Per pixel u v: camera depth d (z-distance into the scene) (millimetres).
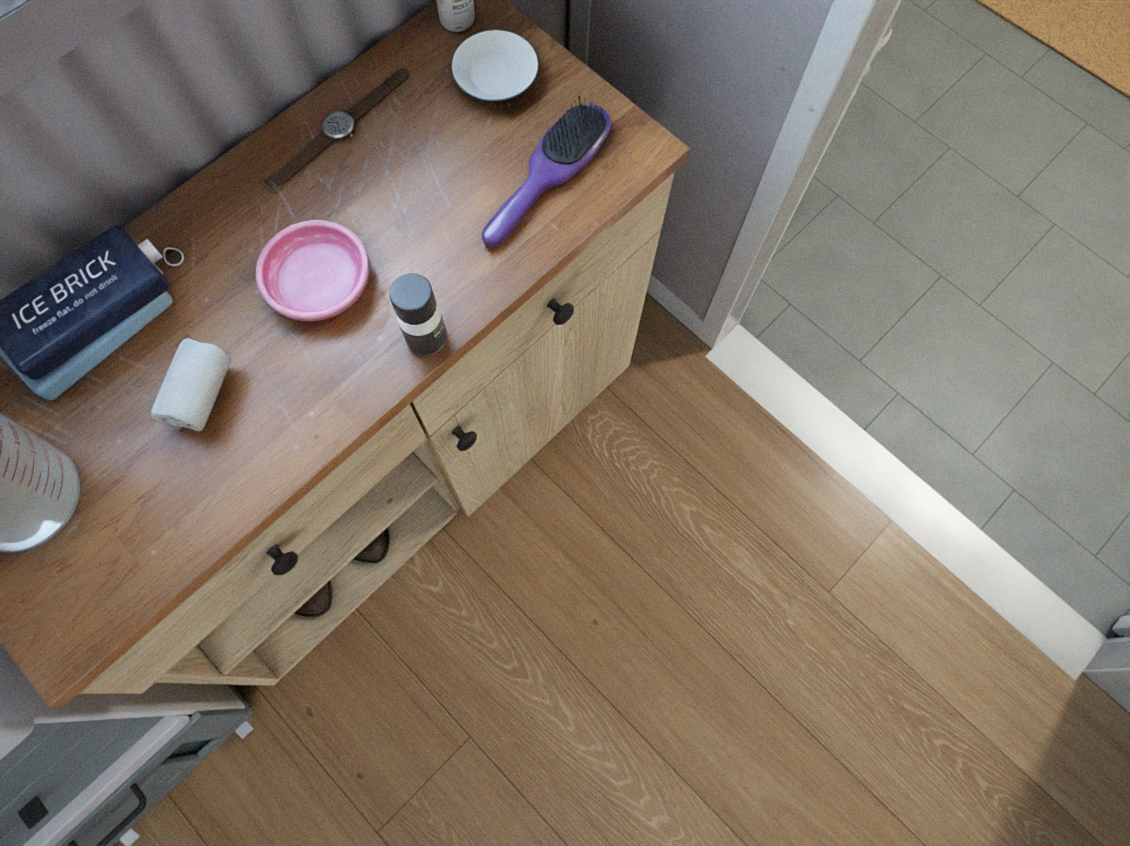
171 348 878
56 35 724
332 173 953
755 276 1496
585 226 933
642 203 1006
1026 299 1778
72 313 820
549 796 1444
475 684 1506
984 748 1476
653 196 1017
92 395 859
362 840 1418
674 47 1160
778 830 1429
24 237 857
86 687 805
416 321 797
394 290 782
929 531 1605
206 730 1281
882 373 1717
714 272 1516
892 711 1496
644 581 1571
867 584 1573
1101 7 2045
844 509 1622
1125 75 1974
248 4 865
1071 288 1788
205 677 1111
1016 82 1975
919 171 1887
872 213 1848
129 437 844
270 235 925
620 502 1622
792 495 1630
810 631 1542
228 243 921
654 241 1154
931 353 1733
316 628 1424
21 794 972
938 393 1703
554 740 1475
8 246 845
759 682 1511
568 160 937
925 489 1634
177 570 799
